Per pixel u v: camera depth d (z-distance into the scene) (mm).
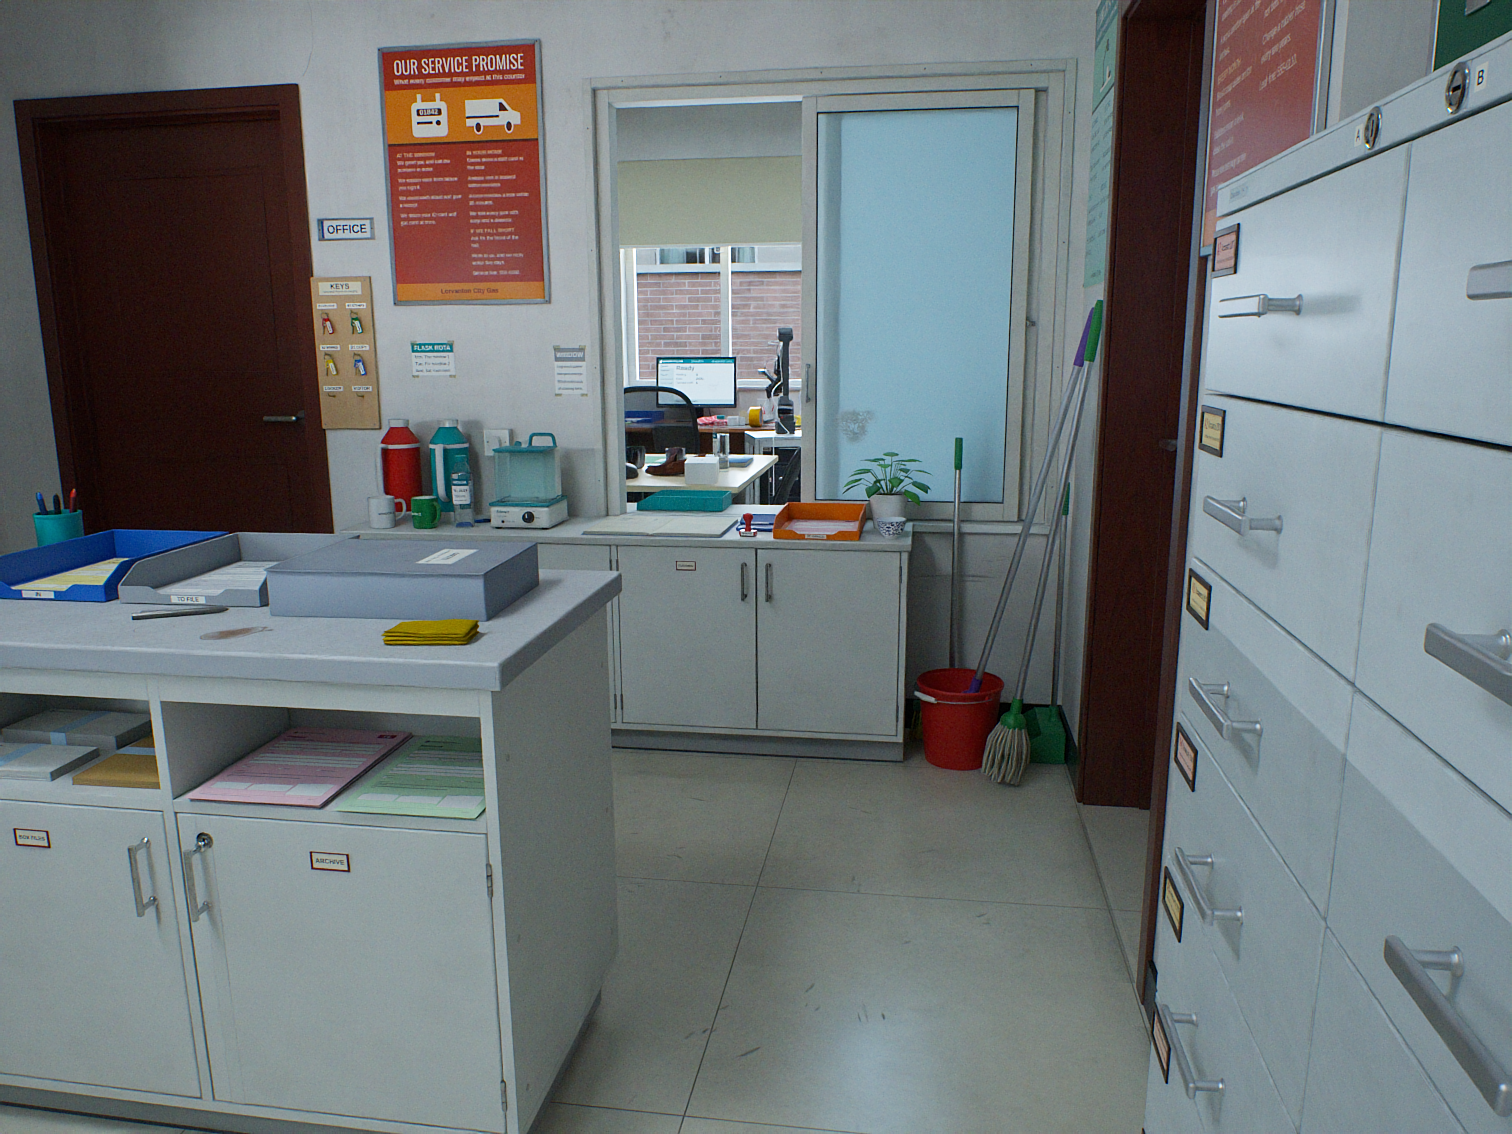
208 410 3901
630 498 6295
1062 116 3219
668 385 6889
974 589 3522
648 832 2875
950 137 3294
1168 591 1982
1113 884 2582
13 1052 1744
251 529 3972
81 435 3922
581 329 3540
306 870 1585
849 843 2806
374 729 1870
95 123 3702
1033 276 3366
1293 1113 740
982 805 3030
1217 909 877
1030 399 3443
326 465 3755
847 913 2461
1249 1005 846
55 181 3760
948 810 3000
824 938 2358
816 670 3281
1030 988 2169
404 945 1586
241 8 3489
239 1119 1757
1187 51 2603
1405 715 589
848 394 3498
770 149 6712
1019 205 3297
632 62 3345
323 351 3670
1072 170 3222
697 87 3356
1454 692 535
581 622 1788
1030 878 2615
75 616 1702
